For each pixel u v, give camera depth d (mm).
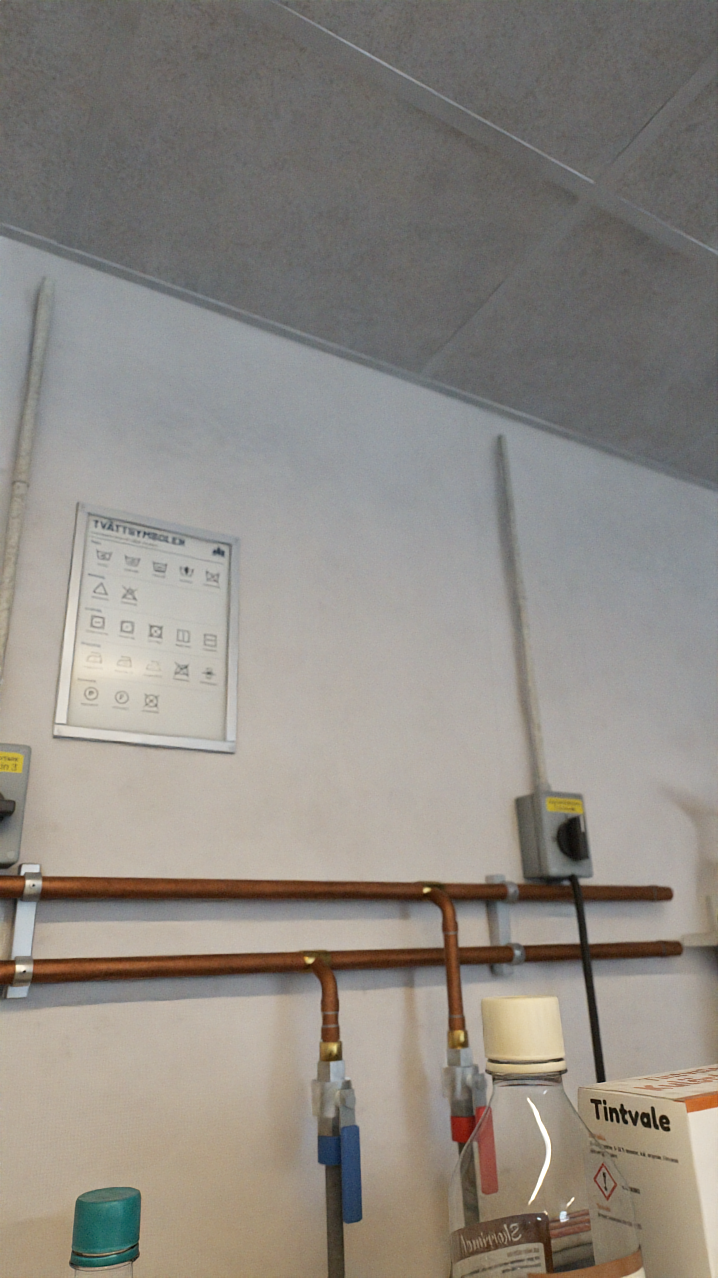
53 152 1004
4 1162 767
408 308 1264
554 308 1274
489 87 947
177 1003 890
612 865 1274
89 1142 806
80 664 962
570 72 934
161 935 906
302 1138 907
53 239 1123
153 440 1120
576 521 1521
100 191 1056
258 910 970
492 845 1173
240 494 1162
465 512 1380
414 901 1079
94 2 850
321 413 1293
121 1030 854
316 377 1314
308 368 1312
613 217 1120
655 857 1327
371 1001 1002
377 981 1014
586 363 1396
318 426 1280
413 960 999
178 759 984
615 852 1287
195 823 968
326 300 1243
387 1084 976
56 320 1108
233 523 1139
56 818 893
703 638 1594
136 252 1148
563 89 952
